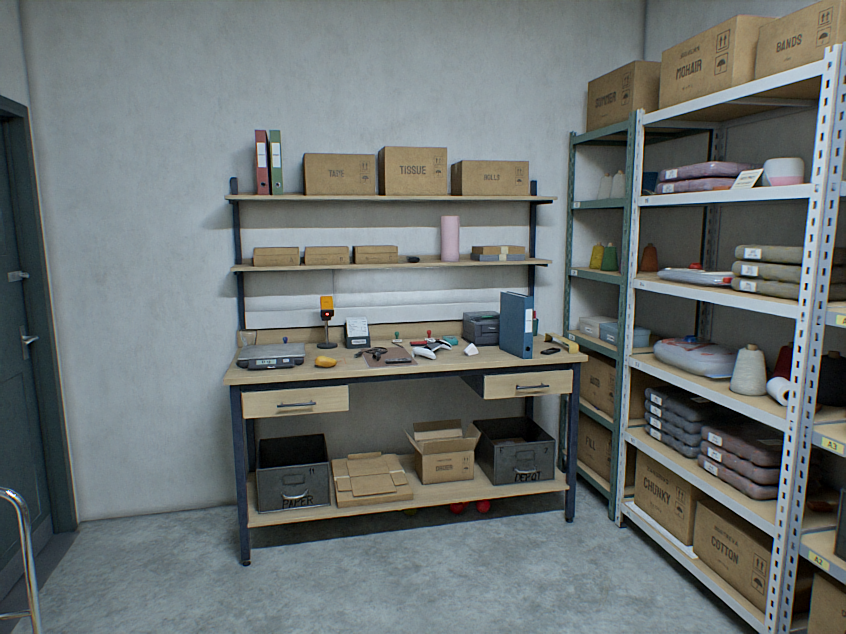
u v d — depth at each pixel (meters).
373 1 2.893
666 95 2.453
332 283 3.080
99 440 2.945
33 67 2.614
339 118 2.949
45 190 2.706
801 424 1.801
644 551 2.682
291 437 3.013
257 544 2.763
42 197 2.707
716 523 2.271
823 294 1.706
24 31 2.584
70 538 2.818
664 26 3.065
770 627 1.981
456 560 2.622
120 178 2.768
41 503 2.733
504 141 3.164
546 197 2.973
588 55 3.191
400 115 3.015
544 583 2.451
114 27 2.660
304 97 2.895
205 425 3.053
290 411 2.498
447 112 3.068
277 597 2.371
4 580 2.371
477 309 3.239
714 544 2.287
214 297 2.956
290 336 3.054
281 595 2.384
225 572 2.544
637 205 2.616
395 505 2.714
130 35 2.679
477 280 3.262
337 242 3.050
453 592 2.396
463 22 3.010
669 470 2.554
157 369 2.951
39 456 2.734
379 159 2.938
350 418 3.227
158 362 2.947
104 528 2.918
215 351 3.001
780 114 2.353
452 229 2.991
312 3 2.832
